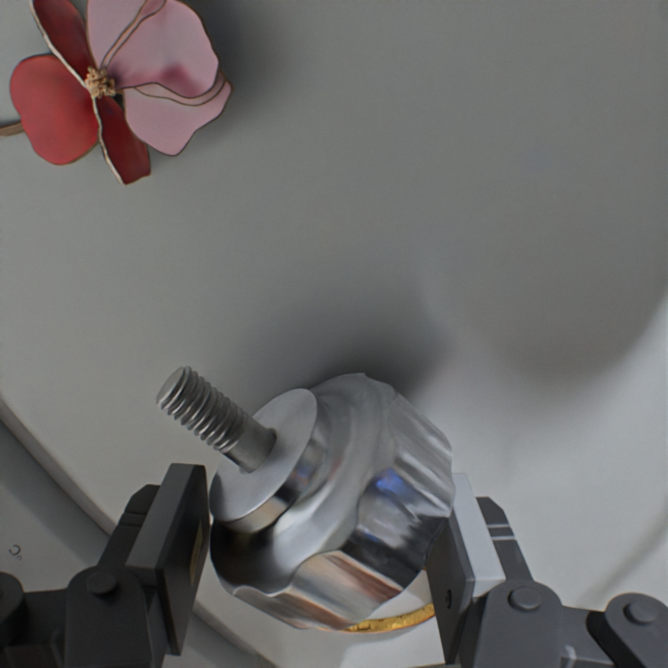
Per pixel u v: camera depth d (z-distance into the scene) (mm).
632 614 74
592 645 76
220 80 84
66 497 191
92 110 89
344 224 111
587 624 80
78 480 167
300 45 89
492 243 112
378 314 124
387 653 246
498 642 72
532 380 135
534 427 145
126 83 83
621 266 114
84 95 87
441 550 107
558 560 191
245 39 88
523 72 90
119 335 129
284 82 93
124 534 98
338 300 122
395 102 95
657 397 139
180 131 91
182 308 124
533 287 119
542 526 175
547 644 71
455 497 110
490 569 89
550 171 102
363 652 245
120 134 94
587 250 112
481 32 86
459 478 117
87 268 117
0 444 165
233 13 85
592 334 126
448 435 147
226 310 124
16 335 129
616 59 87
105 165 102
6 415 166
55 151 93
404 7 84
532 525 175
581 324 124
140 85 83
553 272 116
